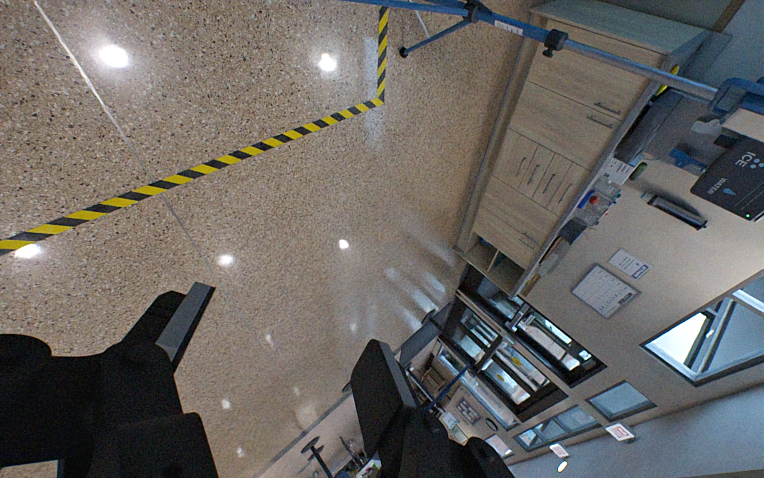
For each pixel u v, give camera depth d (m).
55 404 0.058
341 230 2.192
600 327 3.711
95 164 1.039
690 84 0.748
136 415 0.058
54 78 0.864
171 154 1.176
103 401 0.057
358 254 2.547
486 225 3.407
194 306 0.095
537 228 2.928
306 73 1.342
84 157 1.009
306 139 1.543
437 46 1.764
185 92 1.089
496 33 2.049
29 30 0.788
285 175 1.587
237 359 2.275
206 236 1.488
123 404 0.058
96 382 0.062
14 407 0.055
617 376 3.870
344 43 1.377
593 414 4.524
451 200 3.151
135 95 1.003
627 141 2.068
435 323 5.300
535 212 2.860
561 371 4.717
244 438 3.208
